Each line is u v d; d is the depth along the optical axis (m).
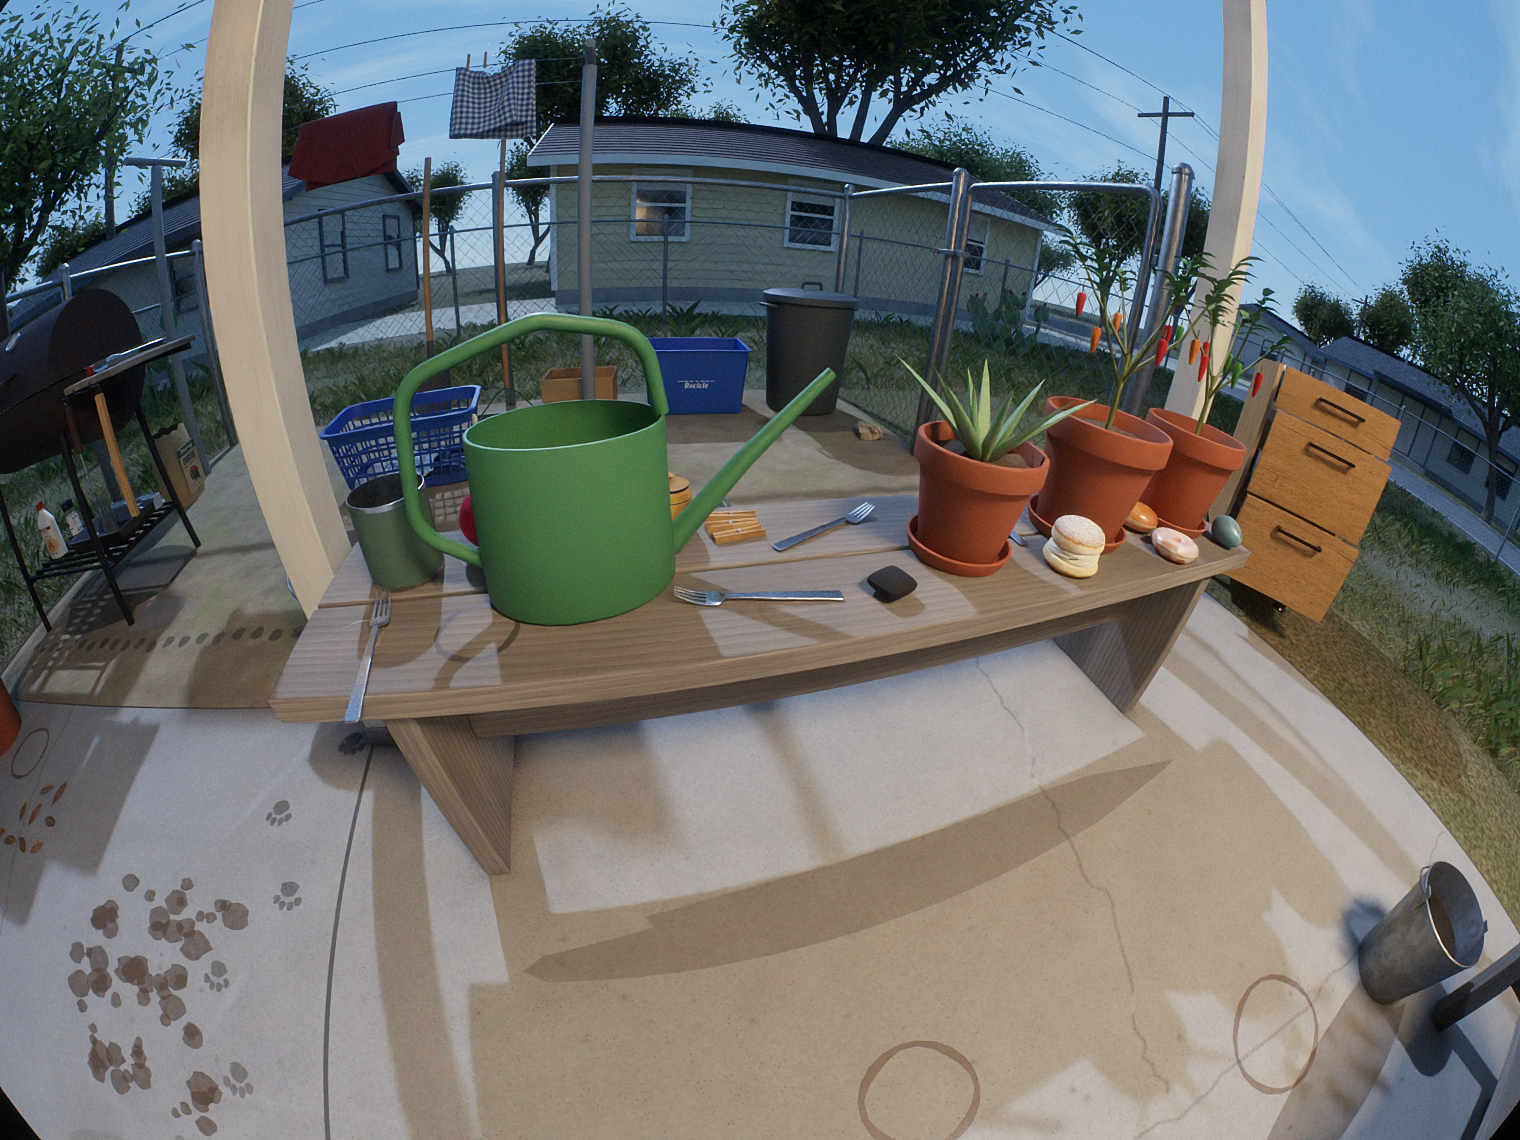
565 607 0.519
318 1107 0.267
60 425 0.573
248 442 0.499
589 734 0.934
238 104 0.272
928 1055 0.480
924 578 0.662
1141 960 0.551
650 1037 0.495
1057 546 0.691
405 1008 0.448
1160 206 0.960
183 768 0.625
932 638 0.594
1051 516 0.781
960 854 0.760
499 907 0.621
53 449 0.614
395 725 0.462
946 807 0.842
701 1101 0.425
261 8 0.208
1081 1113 0.363
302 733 0.799
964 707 1.054
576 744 0.910
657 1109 0.409
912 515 0.814
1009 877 0.717
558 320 0.440
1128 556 0.756
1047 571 0.697
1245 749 0.905
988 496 0.597
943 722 1.017
